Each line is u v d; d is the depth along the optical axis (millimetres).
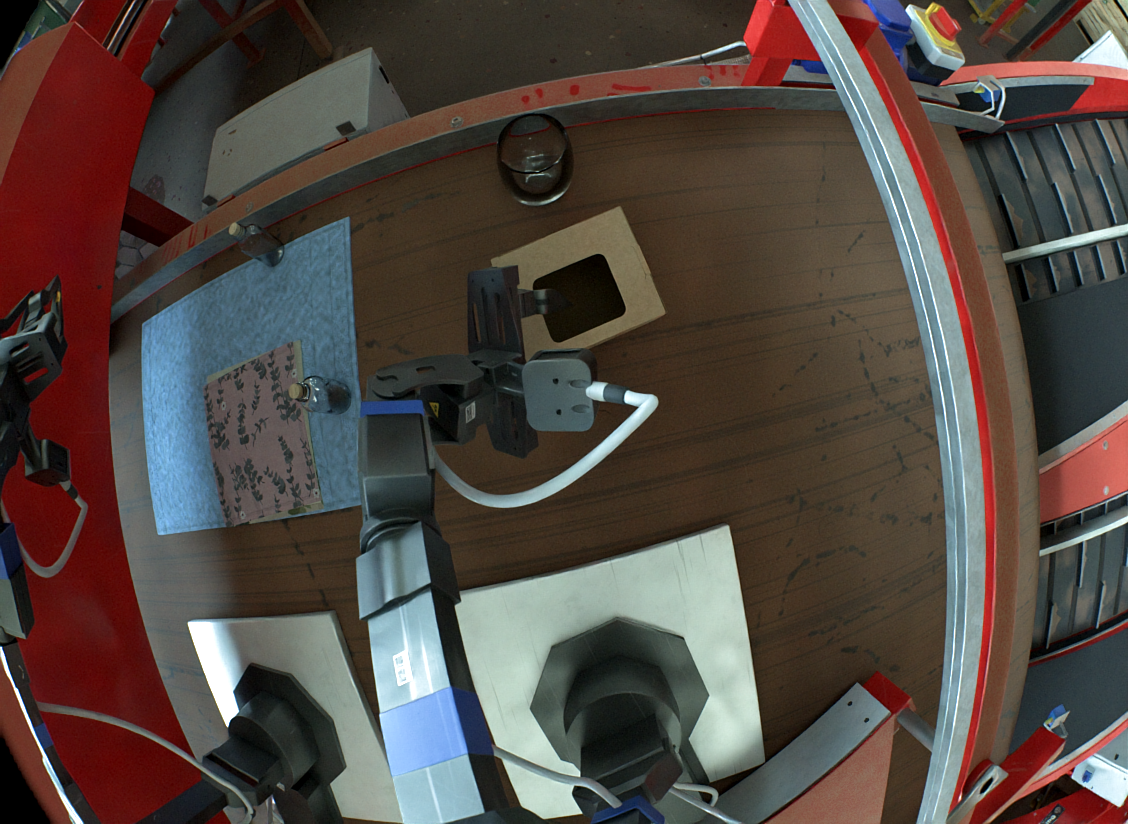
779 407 510
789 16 245
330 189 501
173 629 483
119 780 169
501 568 498
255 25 1512
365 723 464
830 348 514
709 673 473
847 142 534
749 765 463
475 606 477
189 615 486
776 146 531
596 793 294
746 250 521
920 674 487
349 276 513
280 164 529
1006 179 837
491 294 338
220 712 475
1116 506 649
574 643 466
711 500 503
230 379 502
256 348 508
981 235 529
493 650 474
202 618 486
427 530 206
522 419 364
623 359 512
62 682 154
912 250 206
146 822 141
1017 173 807
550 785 462
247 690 454
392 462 200
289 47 1491
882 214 527
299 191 477
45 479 163
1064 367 695
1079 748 467
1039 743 425
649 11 1490
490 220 522
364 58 540
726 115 533
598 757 360
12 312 127
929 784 192
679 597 478
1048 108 622
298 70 1479
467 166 526
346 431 502
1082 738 478
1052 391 712
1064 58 1612
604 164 527
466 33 1480
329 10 1504
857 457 507
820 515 502
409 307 515
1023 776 384
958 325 196
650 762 311
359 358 511
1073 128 628
